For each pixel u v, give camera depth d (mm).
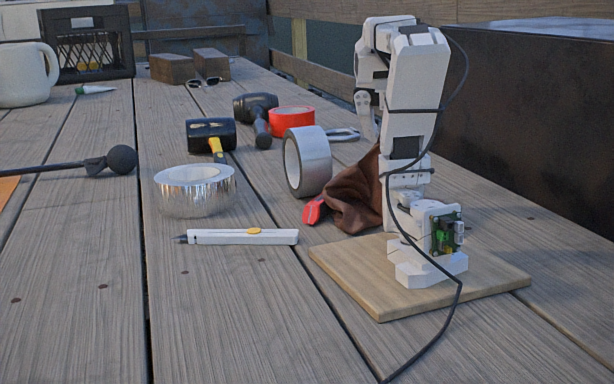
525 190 1026
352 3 3195
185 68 2316
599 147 848
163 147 1370
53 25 2403
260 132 1298
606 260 717
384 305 617
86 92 2188
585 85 860
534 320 600
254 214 925
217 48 5025
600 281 669
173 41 4925
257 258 771
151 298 685
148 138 1471
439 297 628
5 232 915
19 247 854
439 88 637
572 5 1620
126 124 1644
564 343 560
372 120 844
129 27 2523
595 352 546
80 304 684
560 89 912
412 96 641
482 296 645
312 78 4086
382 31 663
